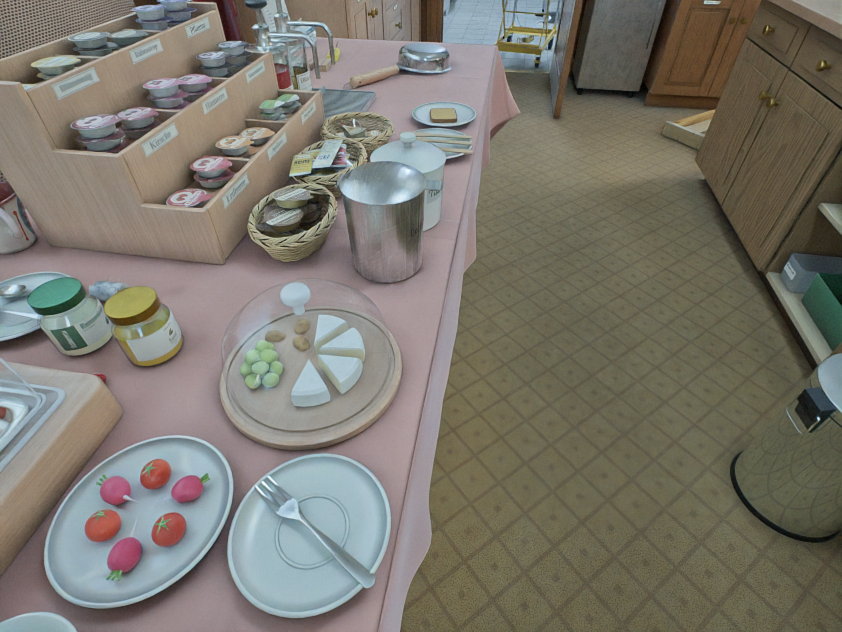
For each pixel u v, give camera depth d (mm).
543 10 5580
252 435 497
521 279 1896
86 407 478
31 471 425
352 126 1040
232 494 446
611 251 2037
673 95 3246
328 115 1163
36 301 549
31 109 610
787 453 1077
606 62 3278
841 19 1499
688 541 1151
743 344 1633
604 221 2213
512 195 2393
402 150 748
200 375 574
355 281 707
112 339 619
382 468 484
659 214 2259
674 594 1066
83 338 579
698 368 1554
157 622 385
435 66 1419
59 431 452
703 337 1658
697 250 2042
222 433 515
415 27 3517
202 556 405
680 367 1557
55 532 421
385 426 521
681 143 2856
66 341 572
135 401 546
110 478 446
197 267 733
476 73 1448
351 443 506
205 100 803
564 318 1729
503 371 1545
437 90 1333
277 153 872
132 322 536
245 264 738
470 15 5461
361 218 628
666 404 1448
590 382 1511
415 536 582
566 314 1745
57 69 686
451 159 1011
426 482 680
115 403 520
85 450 483
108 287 656
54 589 403
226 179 767
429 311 659
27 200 714
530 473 1282
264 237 692
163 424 523
